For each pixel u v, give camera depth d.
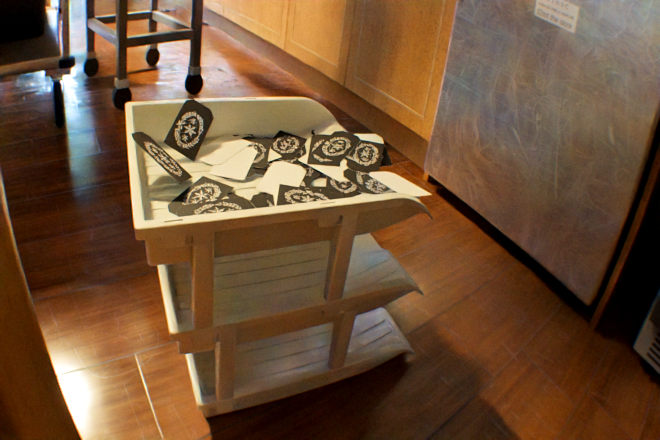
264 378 0.603
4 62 1.032
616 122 0.644
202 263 0.408
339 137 0.676
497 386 0.625
